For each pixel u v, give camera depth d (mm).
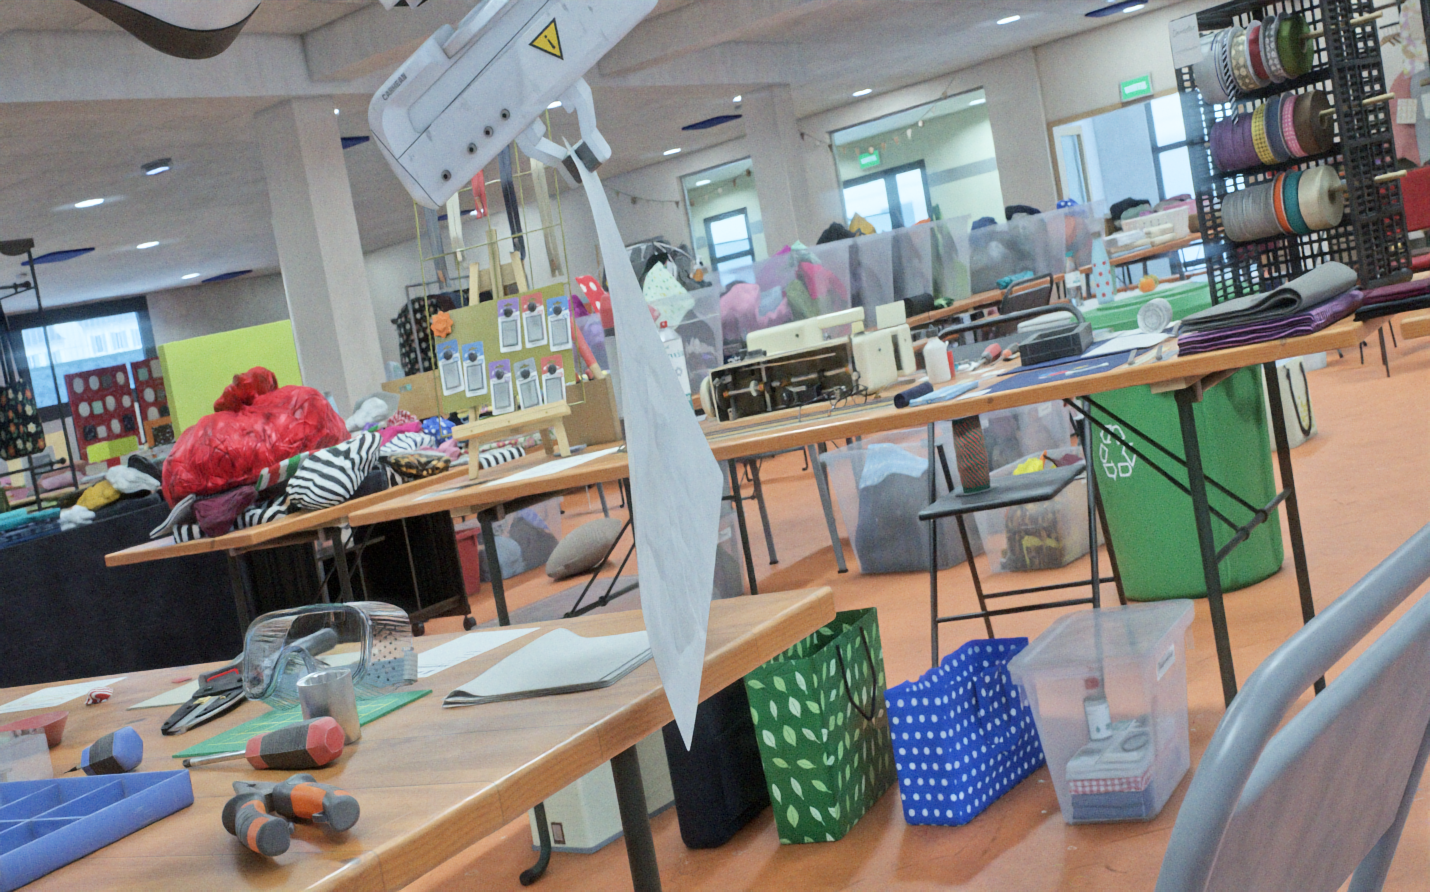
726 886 3306
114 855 1097
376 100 1032
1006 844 3165
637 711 1183
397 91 1027
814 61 16970
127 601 6598
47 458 15960
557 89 1025
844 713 3488
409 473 4301
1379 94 3029
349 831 1014
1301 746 771
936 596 4184
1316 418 7442
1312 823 844
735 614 1412
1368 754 902
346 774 1169
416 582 7058
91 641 6399
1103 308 4823
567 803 3750
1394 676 886
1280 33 2995
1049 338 3168
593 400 3971
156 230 17698
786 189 15039
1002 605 5217
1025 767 3512
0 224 14643
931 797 3356
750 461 7050
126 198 14914
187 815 1161
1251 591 4635
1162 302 3239
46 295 21629
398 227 24087
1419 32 11914
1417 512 5108
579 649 1392
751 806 3659
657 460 1117
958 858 3153
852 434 3001
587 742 1131
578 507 11421
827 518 6461
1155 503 4698
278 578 6777
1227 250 3156
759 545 7691
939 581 5837
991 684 3428
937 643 4146
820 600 1420
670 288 5345
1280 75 3038
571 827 3754
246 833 983
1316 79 3107
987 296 7822
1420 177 8494
